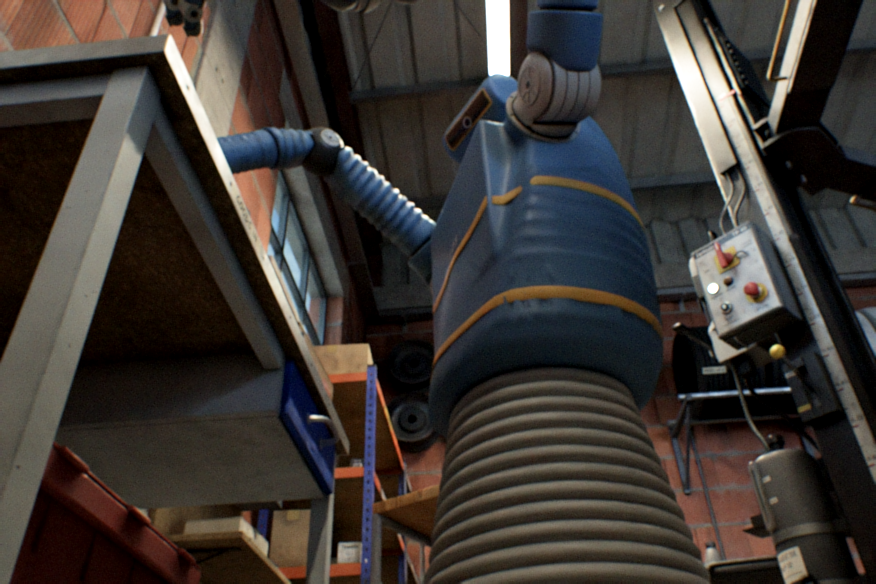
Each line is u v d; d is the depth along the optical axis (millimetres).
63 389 578
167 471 1371
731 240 2066
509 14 5149
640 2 5136
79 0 1817
